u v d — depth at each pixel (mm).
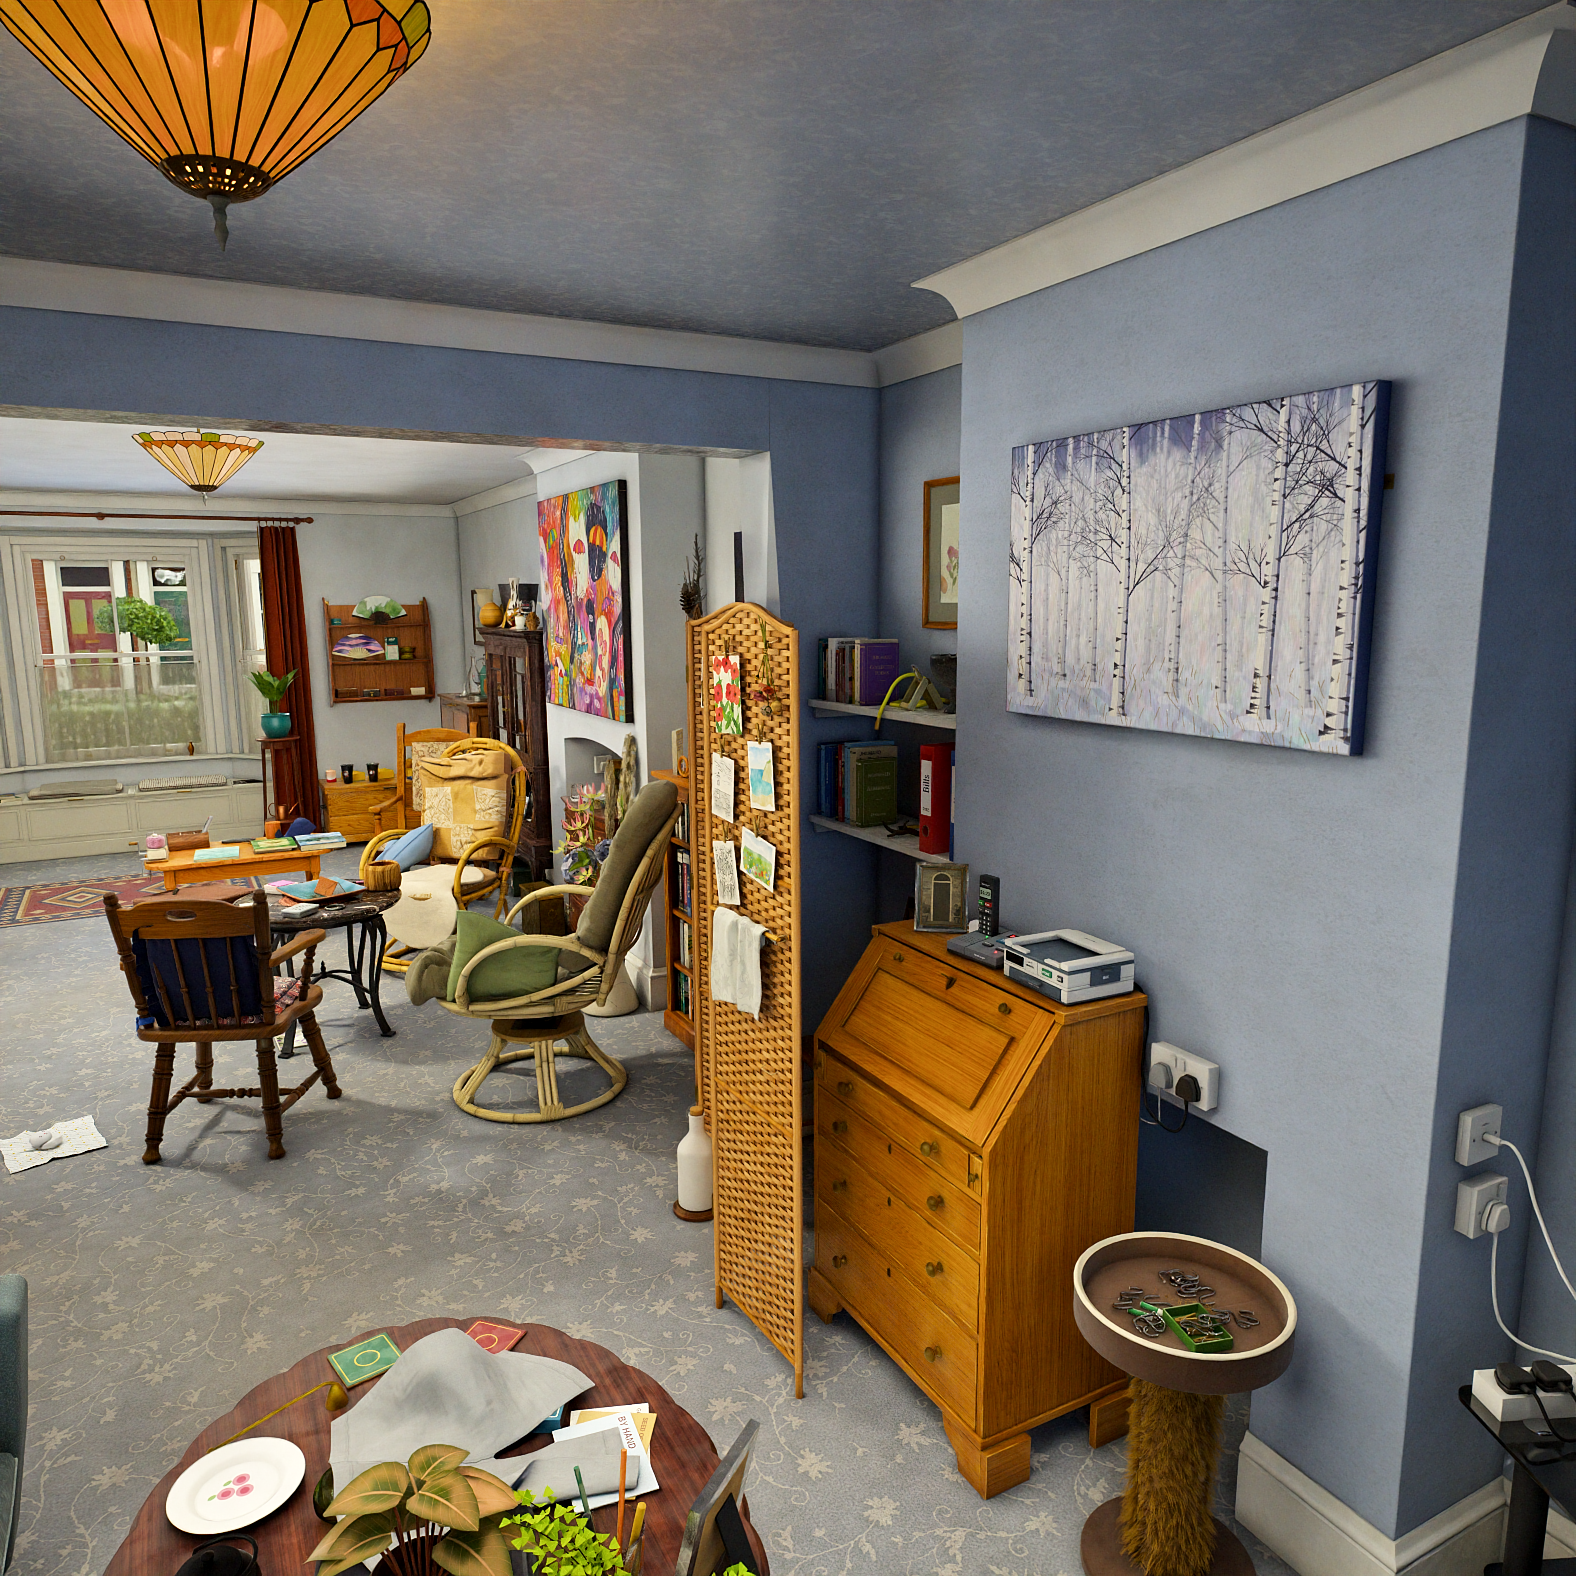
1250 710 2061
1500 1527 2118
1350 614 1870
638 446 3379
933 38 1559
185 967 3663
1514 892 1871
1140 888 2390
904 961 2728
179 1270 3152
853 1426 2540
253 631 9015
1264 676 2028
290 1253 3231
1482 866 1817
